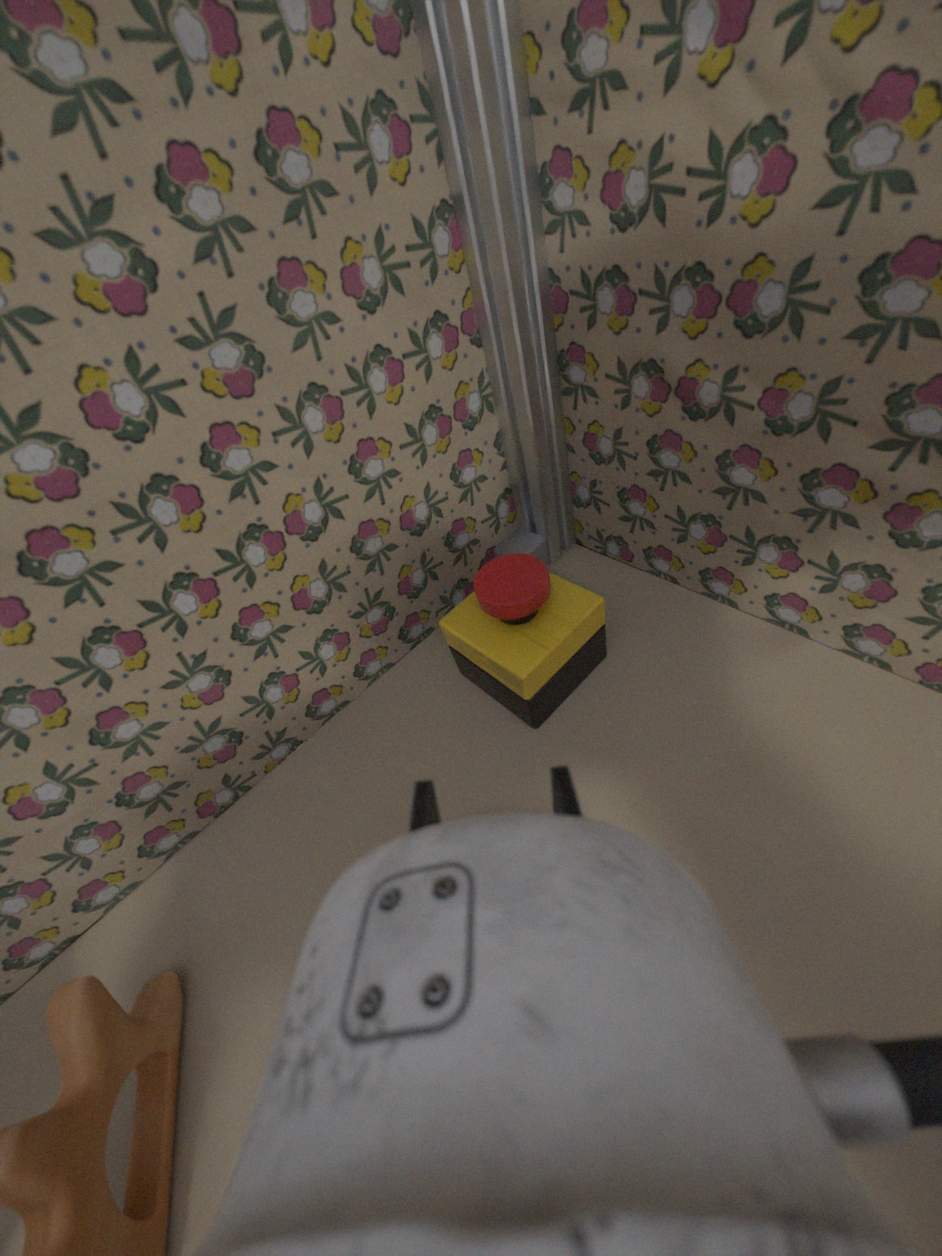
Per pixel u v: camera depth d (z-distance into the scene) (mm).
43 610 188
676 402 236
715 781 232
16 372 154
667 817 227
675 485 268
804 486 216
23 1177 142
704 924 69
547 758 262
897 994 168
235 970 232
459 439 287
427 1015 55
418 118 197
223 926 248
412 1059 51
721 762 237
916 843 195
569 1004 54
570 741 265
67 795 226
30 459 166
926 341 156
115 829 251
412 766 281
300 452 228
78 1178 154
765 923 191
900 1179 141
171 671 234
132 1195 179
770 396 203
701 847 215
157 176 155
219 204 168
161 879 275
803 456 208
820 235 158
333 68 171
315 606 273
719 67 150
